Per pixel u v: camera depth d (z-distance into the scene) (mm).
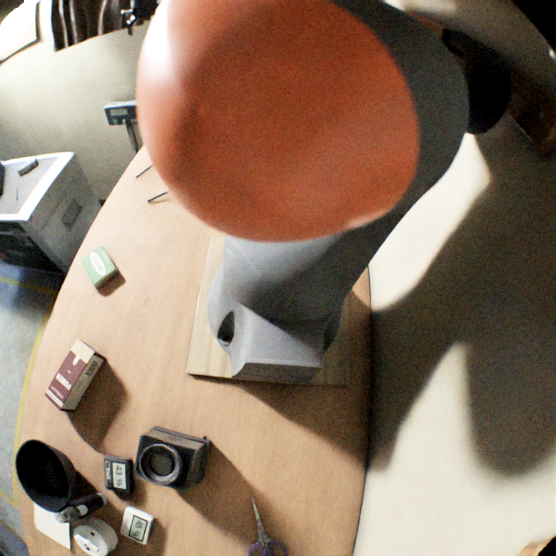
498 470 139
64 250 1107
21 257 1109
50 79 713
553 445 93
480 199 232
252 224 120
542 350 136
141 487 320
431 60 80
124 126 1032
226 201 108
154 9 431
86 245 502
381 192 113
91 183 1382
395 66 77
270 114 81
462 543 126
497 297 200
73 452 322
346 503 341
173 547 277
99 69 739
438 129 99
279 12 67
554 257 133
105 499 291
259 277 273
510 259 187
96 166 1259
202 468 333
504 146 184
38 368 374
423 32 79
